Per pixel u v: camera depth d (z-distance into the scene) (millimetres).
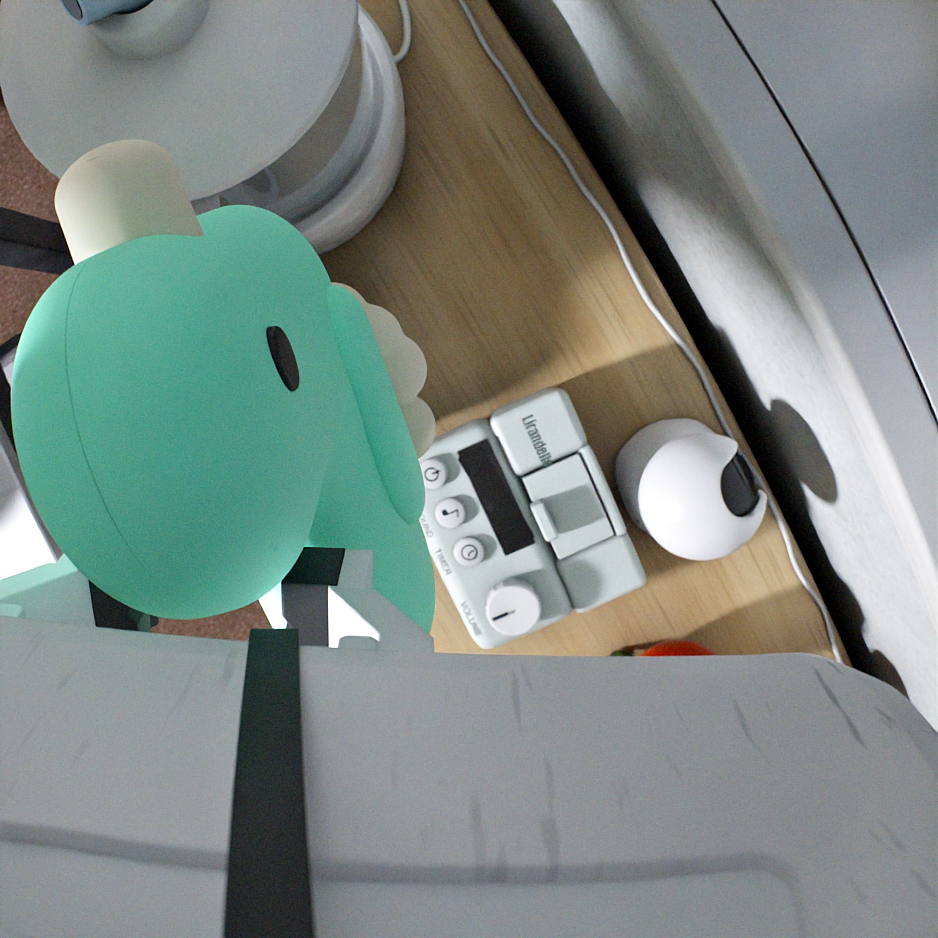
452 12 494
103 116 274
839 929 59
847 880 64
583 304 523
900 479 300
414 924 62
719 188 387
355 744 81
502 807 74
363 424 175
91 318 95
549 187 512
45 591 119
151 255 105
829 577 583
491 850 69
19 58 272
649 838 71
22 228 652
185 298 102
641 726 88
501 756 82
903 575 424
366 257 514
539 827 72
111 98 272
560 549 484
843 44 276
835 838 70
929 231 287
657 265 581
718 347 551
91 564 99
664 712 91
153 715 81
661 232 525
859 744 84
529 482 478
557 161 510
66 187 114
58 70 270
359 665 95
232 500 102
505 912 64
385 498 180
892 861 64
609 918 64
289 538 116
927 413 296
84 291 98
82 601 127
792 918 63
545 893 67
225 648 95
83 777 70
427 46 497
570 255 519
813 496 521
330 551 143
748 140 280
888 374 293
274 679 86
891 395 295
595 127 521
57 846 63
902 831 68
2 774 68
